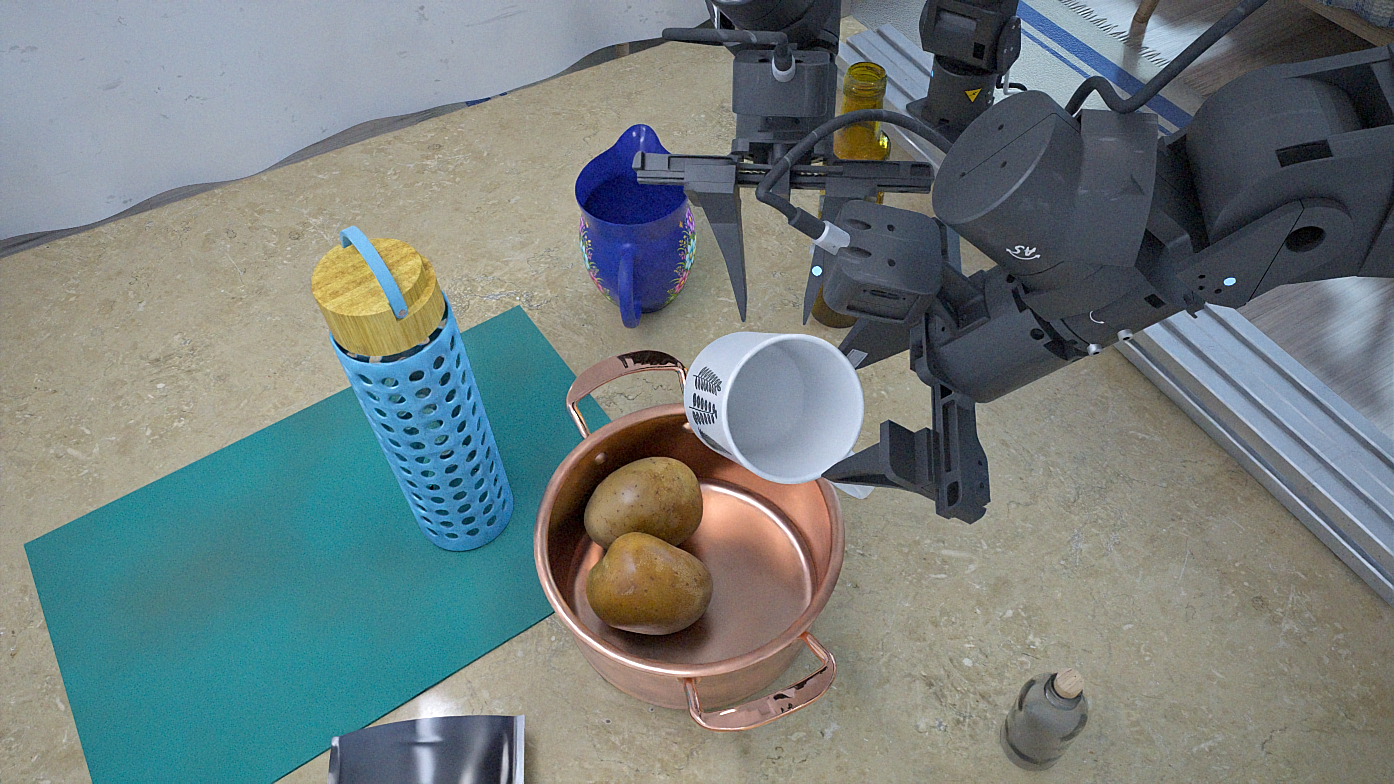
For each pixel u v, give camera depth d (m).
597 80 1.106
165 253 0.953
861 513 0.750
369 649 0.691
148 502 0.773
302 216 0.980
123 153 0.963
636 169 0.585
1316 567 0.710
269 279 0.927
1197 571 0.711
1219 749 0.634
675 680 0.608
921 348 0.490
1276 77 0.378
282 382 0.848
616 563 0.636
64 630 0.708
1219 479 0.759
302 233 0.965
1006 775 0.628
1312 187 0.354
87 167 0.947
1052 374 0.827
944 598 0.705
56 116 0.904
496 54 1.061
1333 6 1.941
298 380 0.849
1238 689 0.658
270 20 0.942
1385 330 1.772
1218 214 0.369
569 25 1.090
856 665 0.676
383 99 1.059
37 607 0.723
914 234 0.442
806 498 0.691
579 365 0.850
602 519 0.675
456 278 0.920
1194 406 0.784
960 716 0.652
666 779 0.633
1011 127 0.395
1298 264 0.373
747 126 0.564
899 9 2.453
